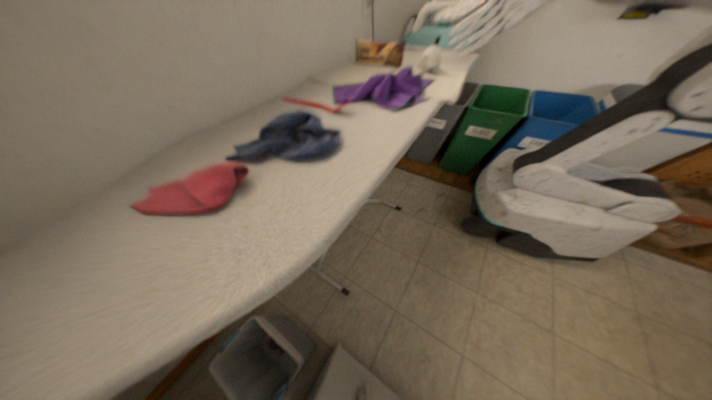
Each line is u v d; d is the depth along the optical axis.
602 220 0.661
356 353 0.727
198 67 0.327
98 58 0.241
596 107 0.873
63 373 0.117
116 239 0.184
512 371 0.666
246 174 0.219
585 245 0.741
